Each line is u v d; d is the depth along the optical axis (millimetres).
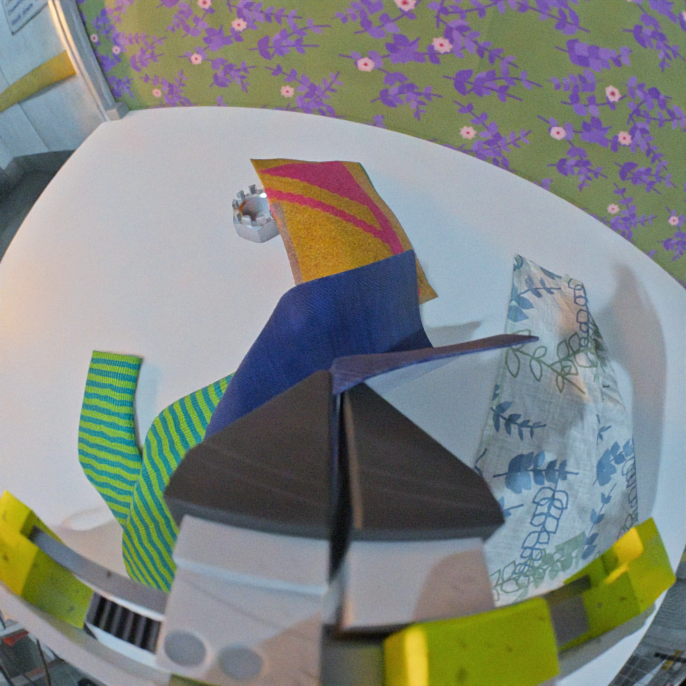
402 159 329
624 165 223
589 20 96
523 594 181
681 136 125
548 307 263
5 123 915
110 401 228
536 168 308
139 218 299
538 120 246
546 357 246
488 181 325
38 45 427
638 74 110
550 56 166
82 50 221
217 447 53
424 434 68
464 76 239
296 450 57
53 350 249
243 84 325
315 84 309
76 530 192
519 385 246
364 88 298
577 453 214
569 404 229
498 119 272
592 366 231
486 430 235
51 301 267
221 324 261
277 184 249
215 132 346
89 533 193
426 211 303
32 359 244
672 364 254
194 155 331
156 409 236
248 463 51
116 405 228
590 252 300
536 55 174
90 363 238
